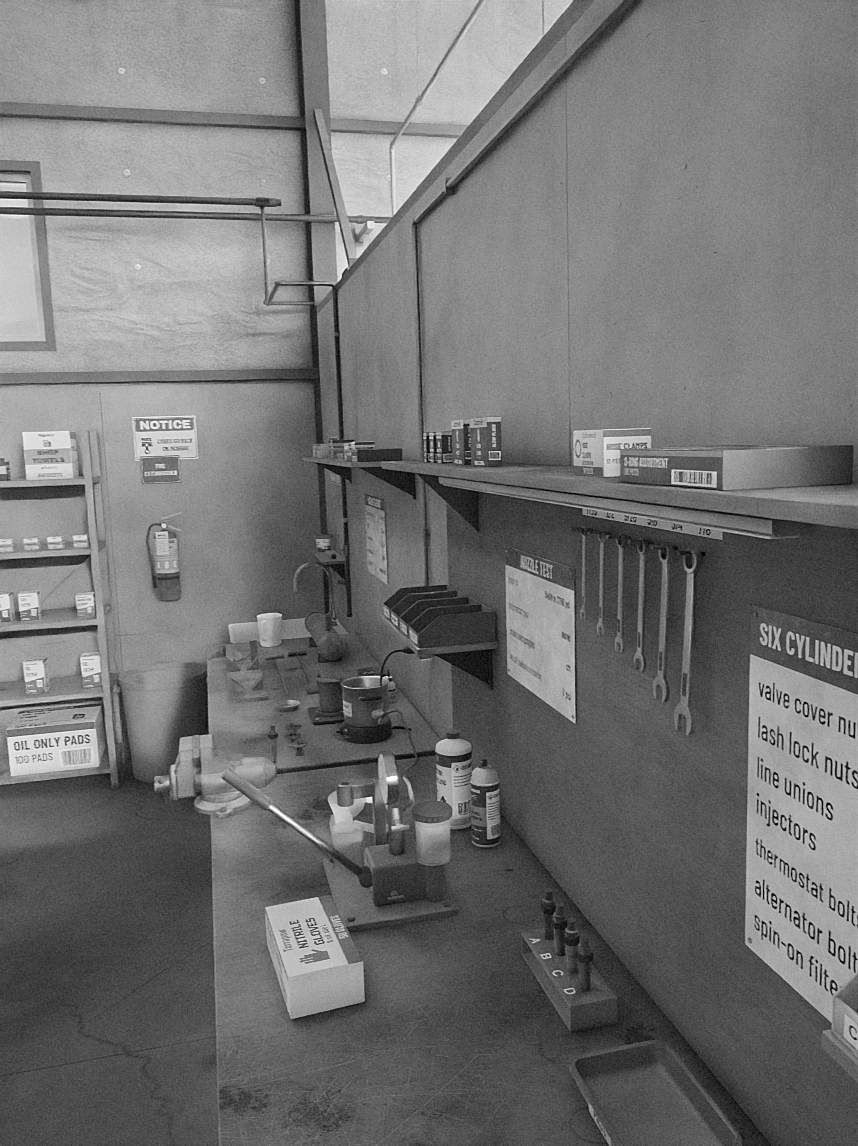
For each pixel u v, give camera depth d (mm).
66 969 3283
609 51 1476
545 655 1877
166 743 5025
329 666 3890
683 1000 1401
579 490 1206
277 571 5532
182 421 5284
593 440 1281
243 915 1819
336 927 1619
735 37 1143
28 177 4987
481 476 1627
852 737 981
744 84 1131
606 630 1586
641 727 1479
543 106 1758
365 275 3652
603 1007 1439
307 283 4339
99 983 3190
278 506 5482
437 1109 1276
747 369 1165
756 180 1121
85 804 4803
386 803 1798
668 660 1376
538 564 1881
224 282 5254
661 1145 1195
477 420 1881
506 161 1979
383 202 5405
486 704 2326
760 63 1098
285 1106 1292
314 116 5010
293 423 5440
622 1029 1434
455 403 2498
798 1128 1131
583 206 1612
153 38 4990
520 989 1546
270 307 5324
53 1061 2791
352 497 4347
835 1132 1060
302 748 2812
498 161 2029
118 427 5206
